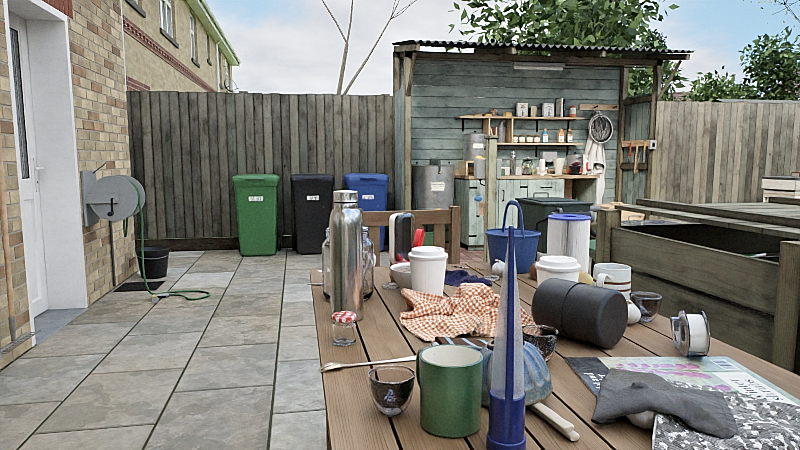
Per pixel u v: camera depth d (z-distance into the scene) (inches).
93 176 162.57
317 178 233.18
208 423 88.93
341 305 46.15
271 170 253.42
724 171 297.31
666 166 290.41
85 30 161.29
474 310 45.94
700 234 93.95
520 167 270.53
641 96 263.44
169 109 242.26
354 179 237.09
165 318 146.73
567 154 276.04
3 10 115.74
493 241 65.75
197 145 246.28
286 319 145.53
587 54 234.48
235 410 93.47
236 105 247.63
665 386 30.98
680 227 93.07
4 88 115.43
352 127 258.25
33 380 106.15
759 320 61.06
